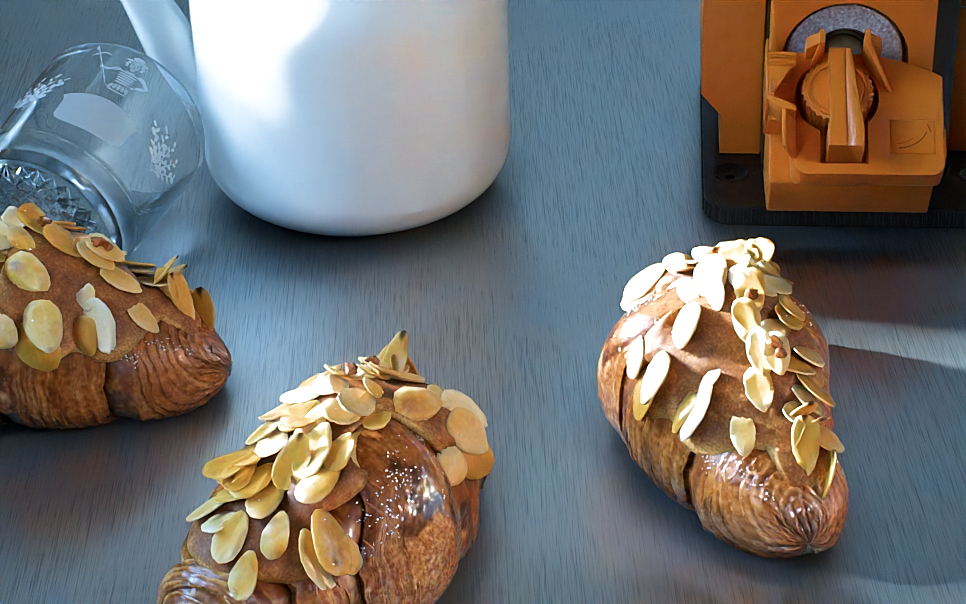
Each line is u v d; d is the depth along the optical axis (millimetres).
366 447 734
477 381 880
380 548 725
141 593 771
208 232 989
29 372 834
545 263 958
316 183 949
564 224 987
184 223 996
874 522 796
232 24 929
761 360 779
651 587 767
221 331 917
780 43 949
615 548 786
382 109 932
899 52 952
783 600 759
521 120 1076
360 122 933
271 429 744
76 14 1197
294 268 960
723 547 785
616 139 1056
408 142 943
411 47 922
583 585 769
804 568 774
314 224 963
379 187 950
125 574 781
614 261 958
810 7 939
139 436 854
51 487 826
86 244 850
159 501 817
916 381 873
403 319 922
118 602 768
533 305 929
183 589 721
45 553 792
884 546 784
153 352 847
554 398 869
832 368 882
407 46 921
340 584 720
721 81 1001
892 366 882
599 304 928
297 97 930
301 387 766
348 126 934
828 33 950
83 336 835
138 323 843
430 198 962
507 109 990
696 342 786
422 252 969
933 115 931
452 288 942
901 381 873
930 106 933
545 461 833
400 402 747
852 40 953
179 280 862
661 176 1023
